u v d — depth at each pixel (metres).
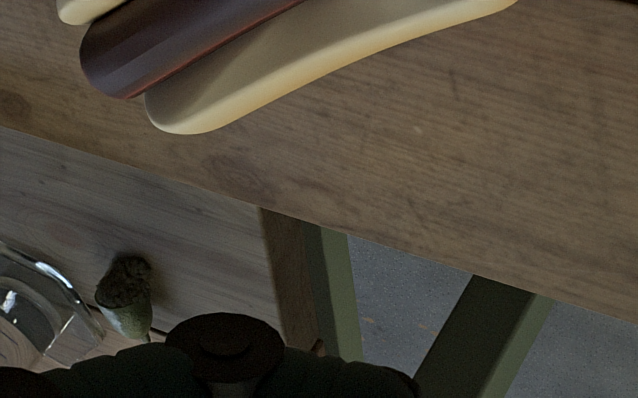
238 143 0.458
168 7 0.364
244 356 0.176
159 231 0.634
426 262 1.917
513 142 0.399
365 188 0.443
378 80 0.408
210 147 0.466
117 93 0.386
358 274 2.008
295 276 0.637
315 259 0.774
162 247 0.642
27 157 0.644
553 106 0.382
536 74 0.377
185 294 0.660
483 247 0.435
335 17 0.344
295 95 0.429
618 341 1.839
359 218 0.455
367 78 0.409
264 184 0.466
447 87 0.396
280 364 0.175
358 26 0.337
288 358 0.177
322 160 0.444
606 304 0.426
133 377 0.170
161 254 0.646
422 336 2.035
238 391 0.172
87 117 0.488
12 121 0.512
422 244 0.448
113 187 0.628
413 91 0.404
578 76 0.371
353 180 0.443
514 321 1.138
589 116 0.379
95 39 0.380
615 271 0.415
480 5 0.307
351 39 0.339
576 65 0.369
